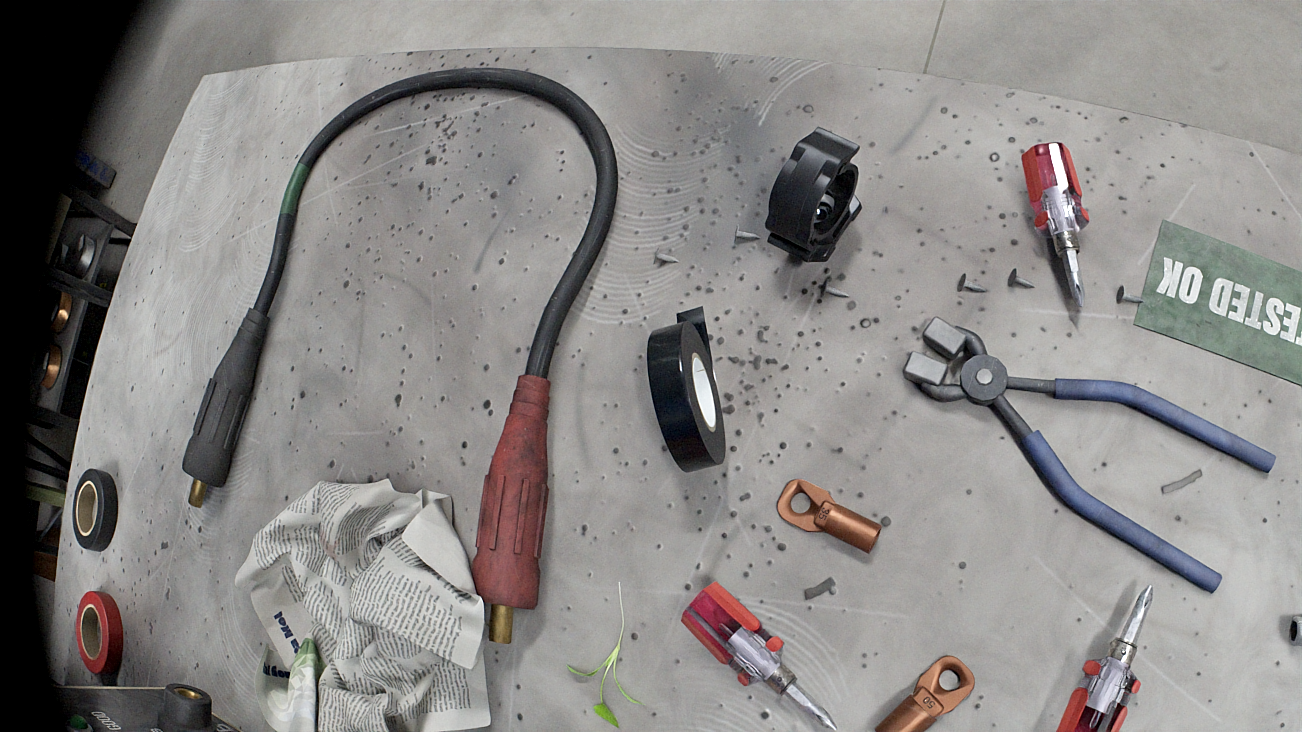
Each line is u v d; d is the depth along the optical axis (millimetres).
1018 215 454
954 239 450
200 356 416
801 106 462
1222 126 1460
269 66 463
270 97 457
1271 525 429
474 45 1441
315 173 445
